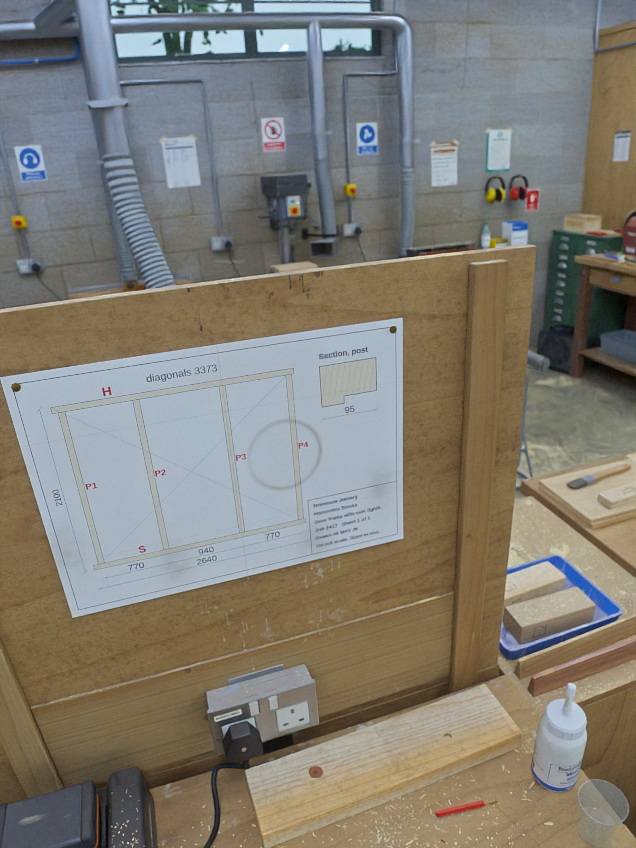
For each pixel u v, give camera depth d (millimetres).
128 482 625
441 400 710
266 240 4061
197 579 698
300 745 837
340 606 790
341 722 883
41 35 3095
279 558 723
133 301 558
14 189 3476
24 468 587
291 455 673
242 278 590
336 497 714
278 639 779
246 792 776
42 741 716
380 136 4019
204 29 3326
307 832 719
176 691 754
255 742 743
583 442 3420
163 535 662
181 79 3501
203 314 583
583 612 1054
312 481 695
